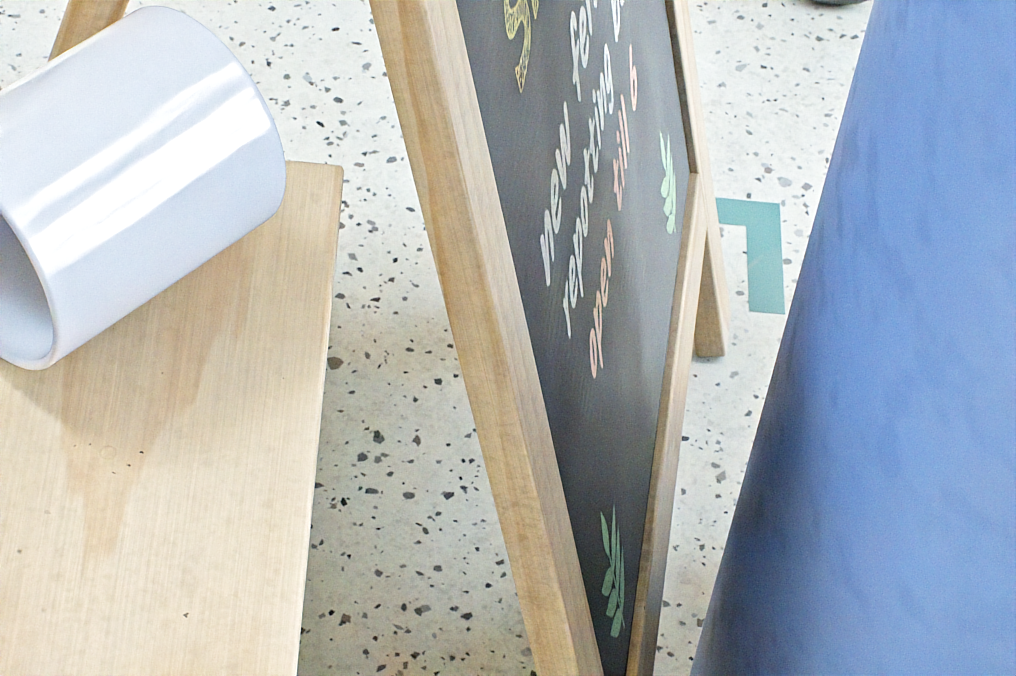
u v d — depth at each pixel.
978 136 0.994
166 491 0.887
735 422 1.717
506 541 1.159
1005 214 0.993
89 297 0.848
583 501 1.271
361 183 1.818
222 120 0.869
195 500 0.886
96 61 0.868
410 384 1.710
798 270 1.808
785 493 1.244
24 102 0.854
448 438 1.685
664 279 1.524
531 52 1.154
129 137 0.852
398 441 1.679
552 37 1.200
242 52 1.886
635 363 1.422
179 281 0.946
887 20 1.077
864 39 1.142
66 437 0.897
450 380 1.715
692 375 1.739
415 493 1.655
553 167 1.201
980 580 1.099
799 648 1.254
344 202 1.805
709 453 1.699
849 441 1.155
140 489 0.886
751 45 1.945
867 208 1.104
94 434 0.899
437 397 1.705
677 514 1.665
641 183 1.444
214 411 0.910
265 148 0.881
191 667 0.844
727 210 1.836
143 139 0.854
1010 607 1.093
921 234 1.052
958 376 1.056
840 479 1.172
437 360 1.725
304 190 0.980
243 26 1.903
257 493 0.890
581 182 1.269
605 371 1.332
